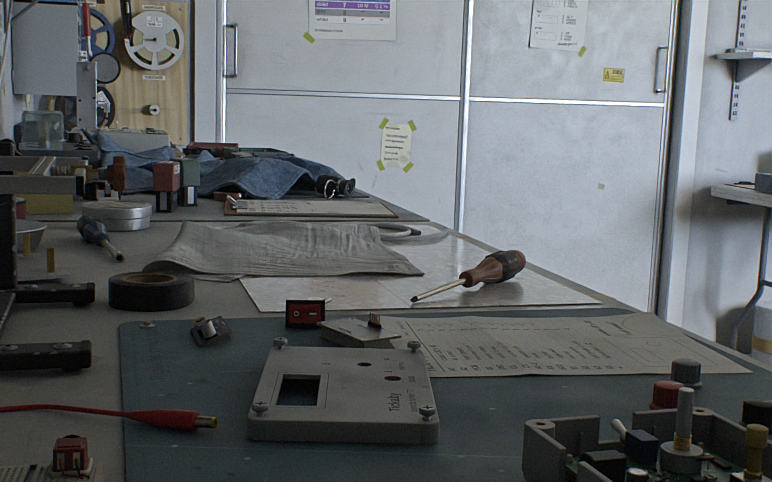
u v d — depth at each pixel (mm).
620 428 432
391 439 463
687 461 397
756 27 3711
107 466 429
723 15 3666
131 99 3141
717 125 3732
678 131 3697
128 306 721
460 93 3465
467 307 774
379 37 3356
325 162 3377
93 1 3067
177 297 731
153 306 721
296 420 461
